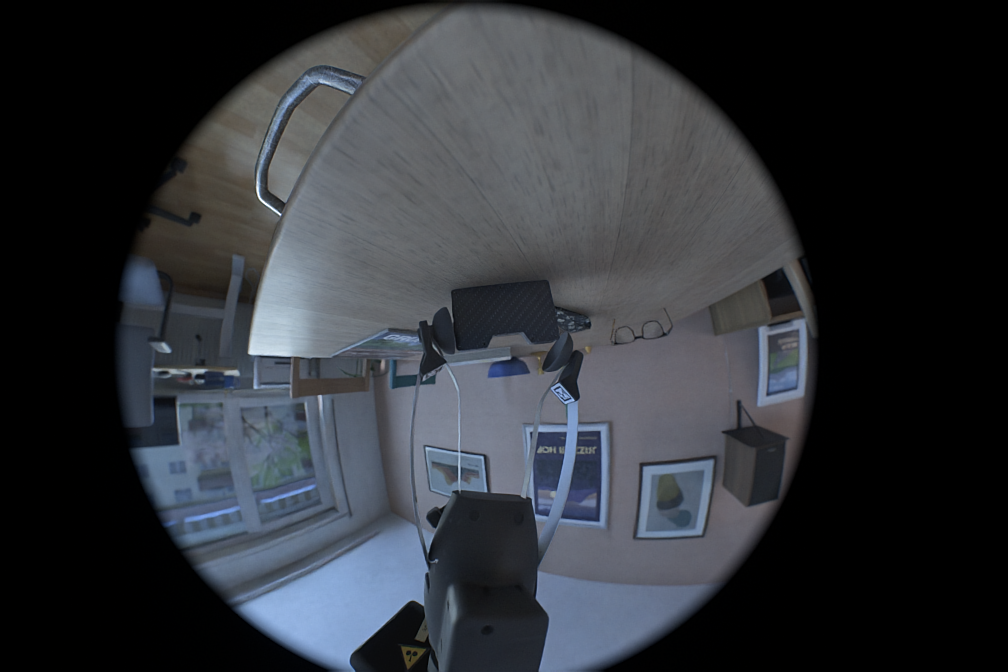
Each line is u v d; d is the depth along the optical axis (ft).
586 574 2.724
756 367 1.664
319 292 0.439
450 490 4.819
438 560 0.245
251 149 1.086
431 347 0.449
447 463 4.927
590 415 3.286
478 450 4.505
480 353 2.031
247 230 2.128
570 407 0.468
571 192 0.228
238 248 2.388
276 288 0.370
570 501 3.233
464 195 0.235
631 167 0.169
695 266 0.407
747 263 0.331
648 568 2.083
